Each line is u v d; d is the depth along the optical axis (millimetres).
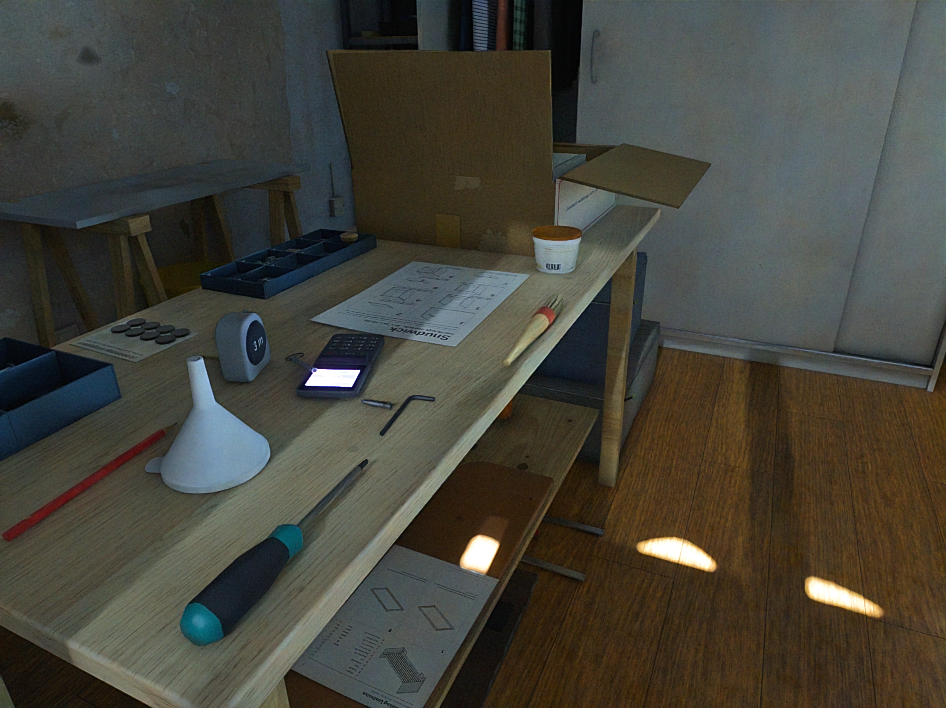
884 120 1951
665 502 1667
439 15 2530
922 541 1517
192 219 2182
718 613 1333
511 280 996
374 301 918
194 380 517
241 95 2388
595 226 1304
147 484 531
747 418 2044
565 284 979
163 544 465
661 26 2103
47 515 494
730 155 2170
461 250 1155
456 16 2656
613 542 1533
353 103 1117
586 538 1547
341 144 2990
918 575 1418
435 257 1117
